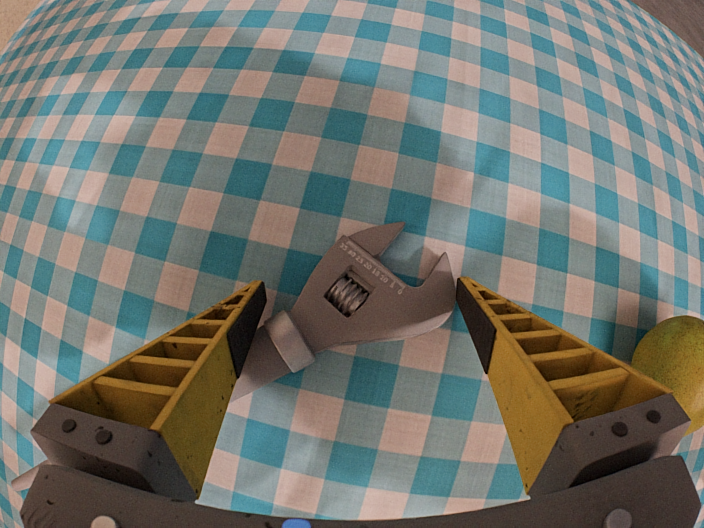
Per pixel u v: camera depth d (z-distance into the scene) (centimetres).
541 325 11.0
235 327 12.0
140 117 19.0
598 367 8.6
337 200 17.8
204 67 19.8
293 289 16.9
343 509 14.6
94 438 6.0
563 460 6.0
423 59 19.9
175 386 9.5
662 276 17.1
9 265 17.0
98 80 20.0
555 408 6.8
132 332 16.3
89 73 20.2
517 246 17.4
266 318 16.6
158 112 19.1
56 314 16.4
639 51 21.9
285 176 18.1
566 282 17.0
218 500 14.6
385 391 15.9
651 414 5.6
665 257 17.4
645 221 17.9
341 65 19.7
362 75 19.5
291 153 18.4
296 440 15.4
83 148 18.7
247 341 13.2
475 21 21.0
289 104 19.0
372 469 15.1
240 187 17.9
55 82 20.3
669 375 11.0
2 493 13.0
